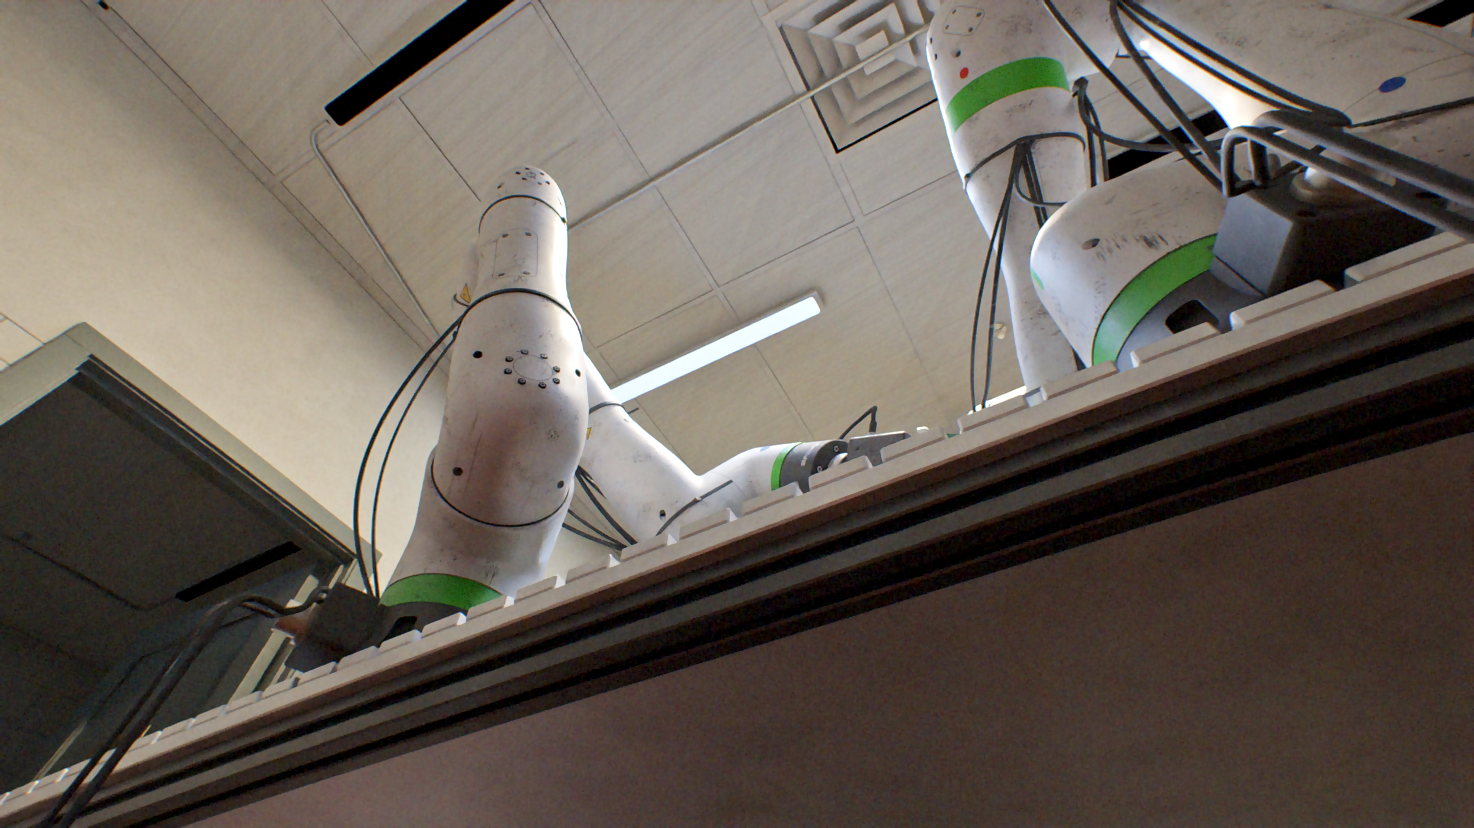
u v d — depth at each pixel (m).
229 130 2.574
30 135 2.038
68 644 4.667
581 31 2.336
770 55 2.364
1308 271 0.330
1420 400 0.277
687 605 0.391
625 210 2.716
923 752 0.535
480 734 0.540
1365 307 0.295
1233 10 0.613
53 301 1.913
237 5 2.329
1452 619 0.414
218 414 2.185
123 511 3.864
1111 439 0.325
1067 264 0.488
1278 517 0.370
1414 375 0.275
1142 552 0.390
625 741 0.539
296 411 2.437
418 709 0.452
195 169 2.458
